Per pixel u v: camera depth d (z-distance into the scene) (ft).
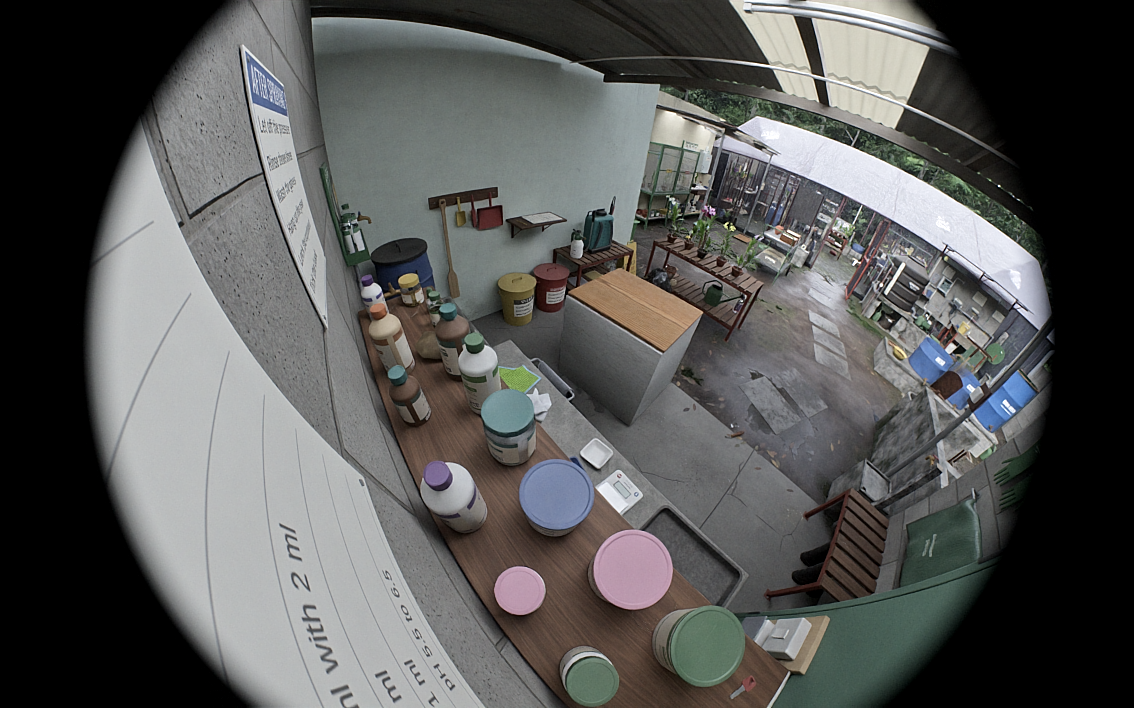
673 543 2.492
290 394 0.457
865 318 13.427
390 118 4.388
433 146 5.373
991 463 1.578
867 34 1.259
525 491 1.277
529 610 0.878
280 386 0.422
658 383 6.566
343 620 0.212
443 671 0.314
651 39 3.598
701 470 5.996
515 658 0.806
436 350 2.150
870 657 0.502
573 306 6.311
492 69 4.937
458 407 1.923
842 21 1.133
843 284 17.326
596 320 5.990
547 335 9.063
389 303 2.740
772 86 4.141
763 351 9.557
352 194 4.825
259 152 0.493
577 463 3.105
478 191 6.753
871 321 13.291
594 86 6.940
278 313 0.525
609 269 11.916
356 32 2.920
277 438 0.316
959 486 2.041
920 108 1.735
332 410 0.705
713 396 7.745
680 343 6.015
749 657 0.829
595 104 7.395
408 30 3.481
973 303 8.371
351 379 1.168
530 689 0.621
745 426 6.995
